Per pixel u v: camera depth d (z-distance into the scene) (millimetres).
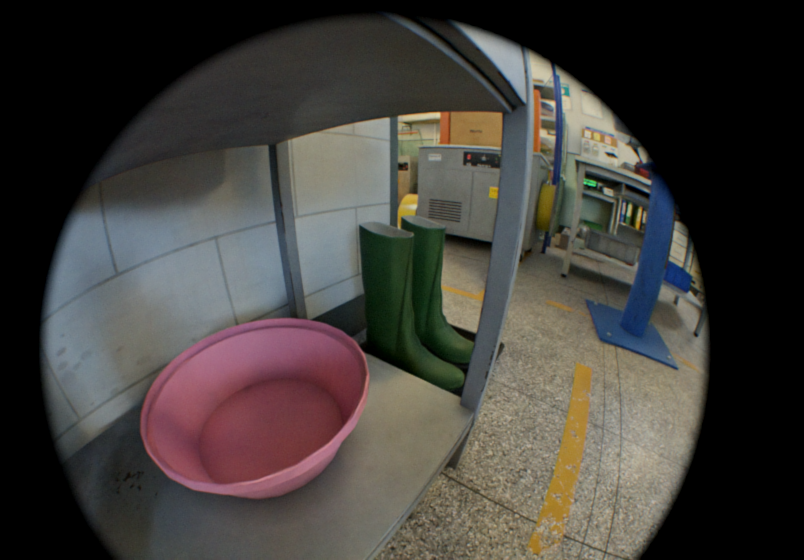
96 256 276
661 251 654
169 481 285
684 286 992
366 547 242
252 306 572
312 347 435
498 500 433
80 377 300
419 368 661
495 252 277
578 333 915
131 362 386
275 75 113
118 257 312
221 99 130
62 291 236
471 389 386
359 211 719
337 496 292
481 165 1484
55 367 249
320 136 521
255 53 76
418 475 314
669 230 587
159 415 284
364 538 251
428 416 394
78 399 300
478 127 1357
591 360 769
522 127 189
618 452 469
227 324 537
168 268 396
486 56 93
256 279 556
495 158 1402
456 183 1653
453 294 1188
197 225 409
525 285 1317
